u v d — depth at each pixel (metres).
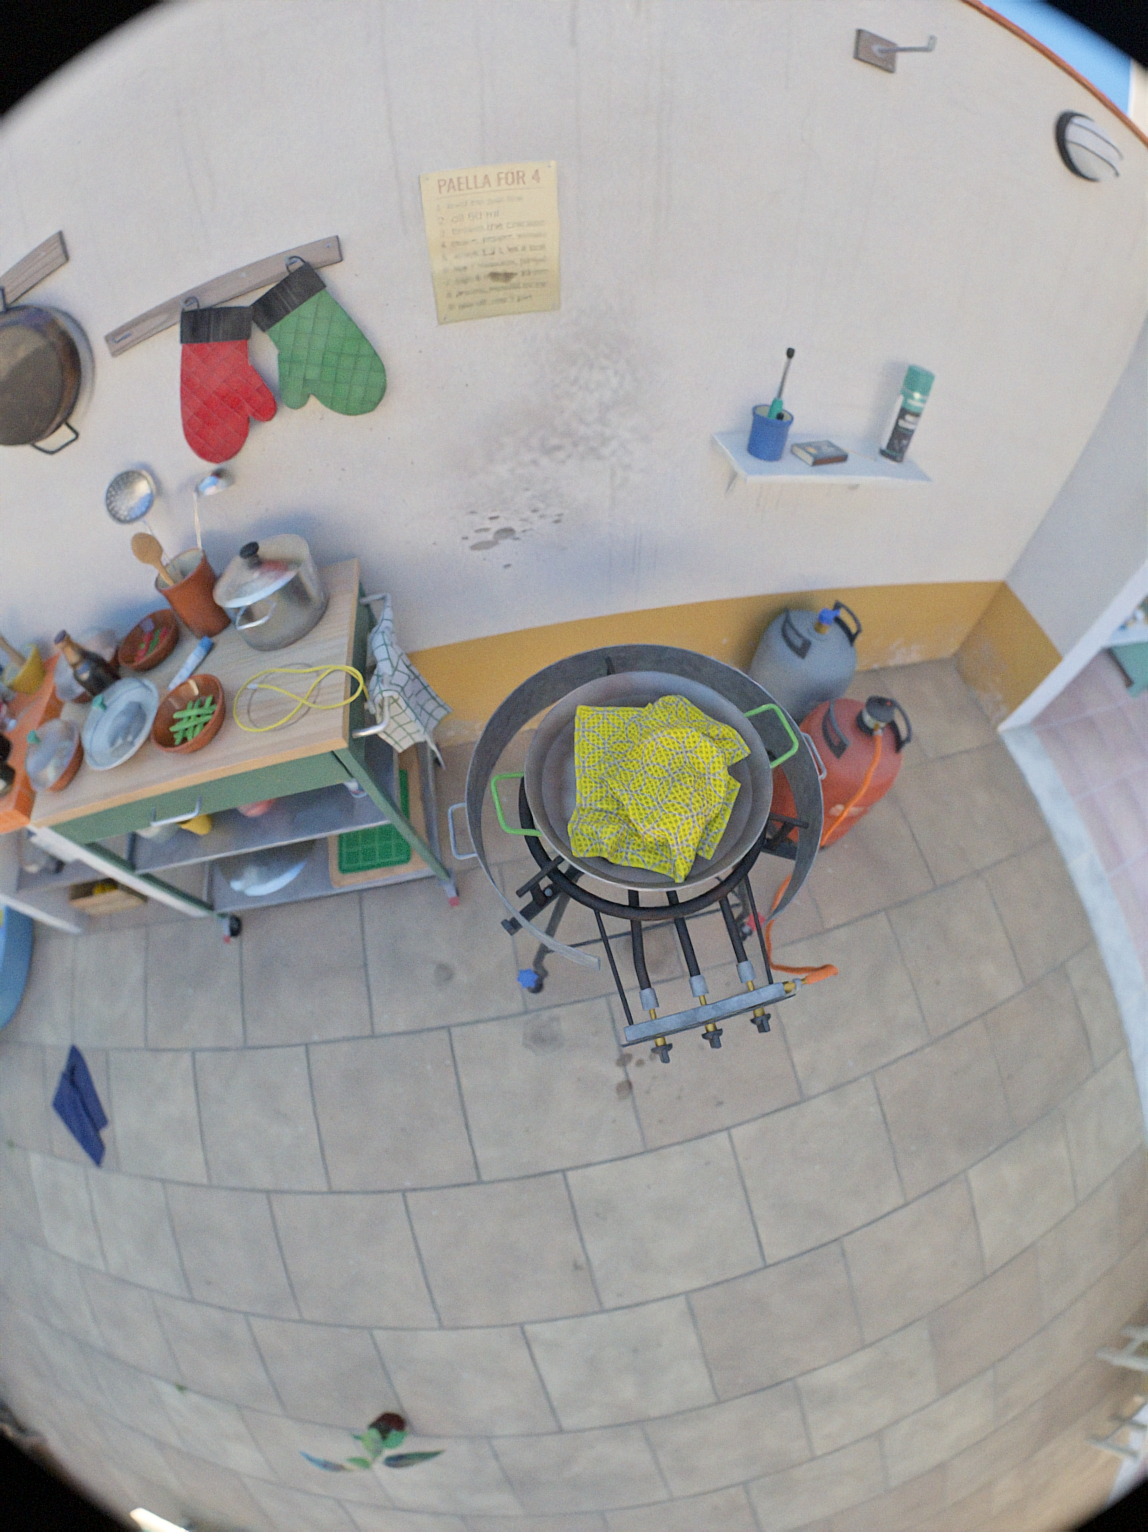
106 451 0.589
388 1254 0.983
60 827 0.727
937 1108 1.172
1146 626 1.680
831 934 1.450
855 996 1.357
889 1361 0.754
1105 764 1.755
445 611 1.245
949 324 0.731
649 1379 0.806
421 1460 0.502
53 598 0.767
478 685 1.522
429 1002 1.351
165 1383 0.510
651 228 0.568
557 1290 0.961
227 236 0.384
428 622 1.261
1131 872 1.500
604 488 1.047
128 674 0.845
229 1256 0.894
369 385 0.688
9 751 0.729
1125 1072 1.118
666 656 0.983
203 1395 0.538
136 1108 1.081
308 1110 1.171
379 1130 1.164
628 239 0.583
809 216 0.545
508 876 1.537
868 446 0.994
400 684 0.949
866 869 1.548
